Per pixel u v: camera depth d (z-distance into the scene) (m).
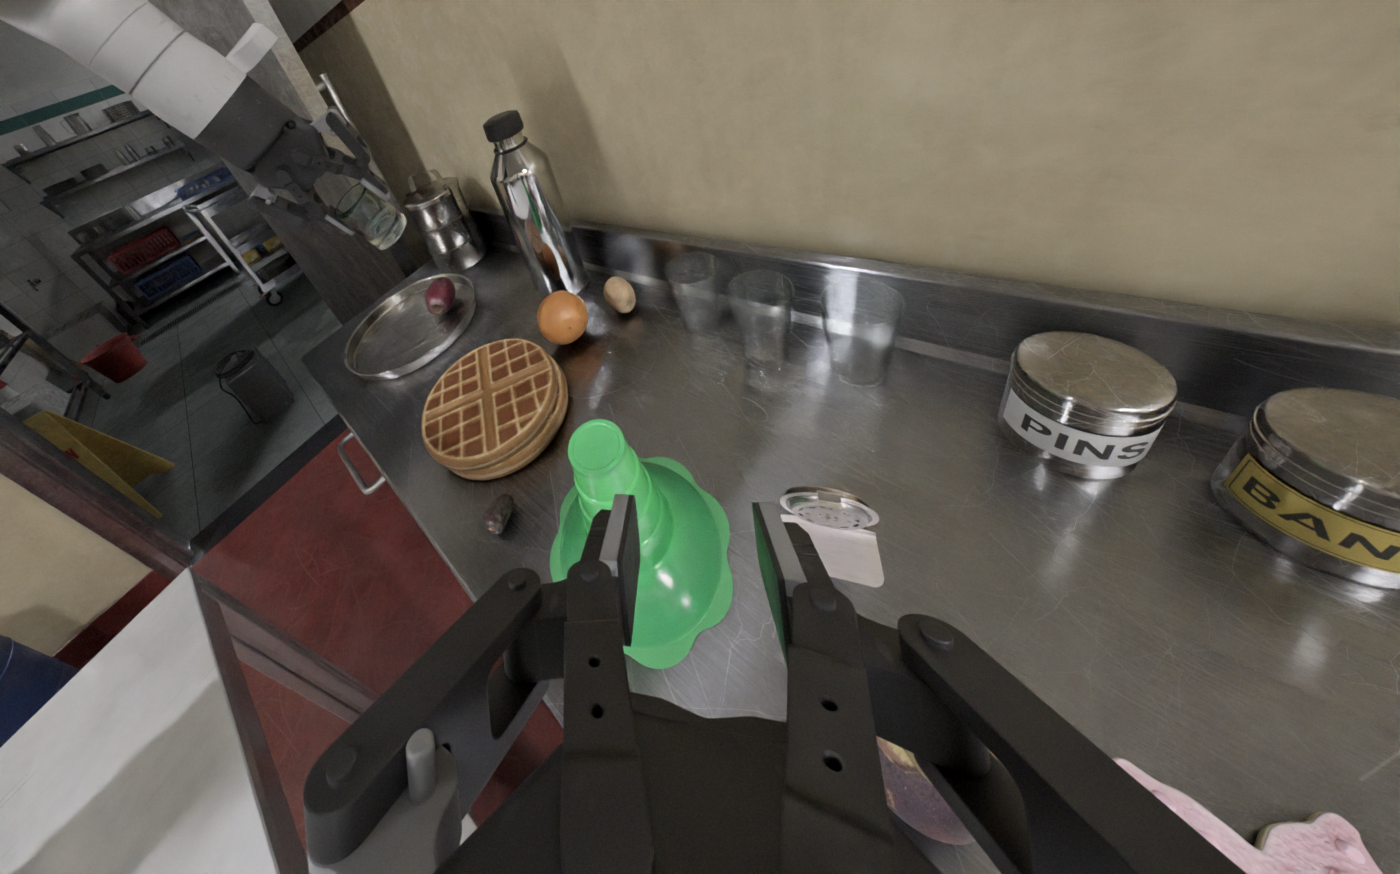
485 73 0.677
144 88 0.337
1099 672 0.229
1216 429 0.291
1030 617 0.252
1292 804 0.185
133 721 0.450
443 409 0.512
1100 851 0.055
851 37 0.340
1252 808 0.188
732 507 0.354
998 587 0.267
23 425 1.338
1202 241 0.275
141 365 3.343
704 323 0.530
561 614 0.105
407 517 1.442
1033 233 0.329
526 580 0.109
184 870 0.343
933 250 0.383
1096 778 0.060
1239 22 0.226
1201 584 0.241
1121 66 0.259
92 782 0.416
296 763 1.008
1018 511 0.292
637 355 0.526
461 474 0.458
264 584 1.423
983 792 0.075
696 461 0.395
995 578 0.270
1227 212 0.262
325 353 0.797
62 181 3.867
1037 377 0.288
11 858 0.389
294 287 3.637
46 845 0.388
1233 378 0.279
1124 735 0.212
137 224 3.924
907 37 0.317
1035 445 0.303
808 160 0.414
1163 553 0.255
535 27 0.556
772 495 0.351
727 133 0.455
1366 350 0.238
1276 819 0.184
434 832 0.068
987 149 0.321
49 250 4.039
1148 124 0.264
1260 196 0.251
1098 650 0.235
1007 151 0.314
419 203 0.801
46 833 0.396
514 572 0.112
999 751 0.067
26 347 3.719
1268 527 0.240
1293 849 0.174
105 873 0.358
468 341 0.671
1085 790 0.059
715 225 0.532
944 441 0.340
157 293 4.267
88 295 4.260
